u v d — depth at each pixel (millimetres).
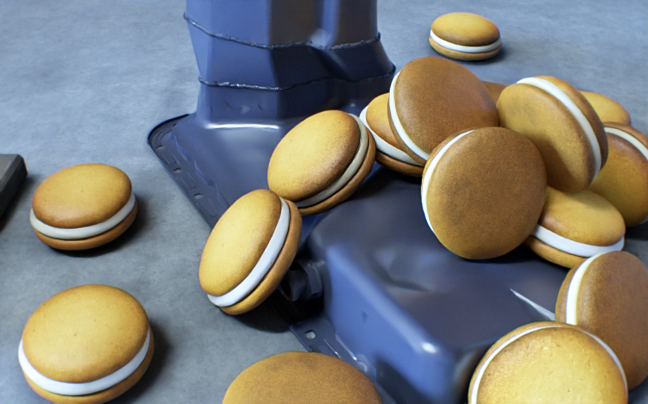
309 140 477
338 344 430
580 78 738
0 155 563
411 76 455
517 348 337
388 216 461
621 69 761
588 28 859
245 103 599
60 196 491
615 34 847
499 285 417
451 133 446
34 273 481
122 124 651
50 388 372
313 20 552
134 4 916
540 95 420
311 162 463
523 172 421
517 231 429
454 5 909
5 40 829
